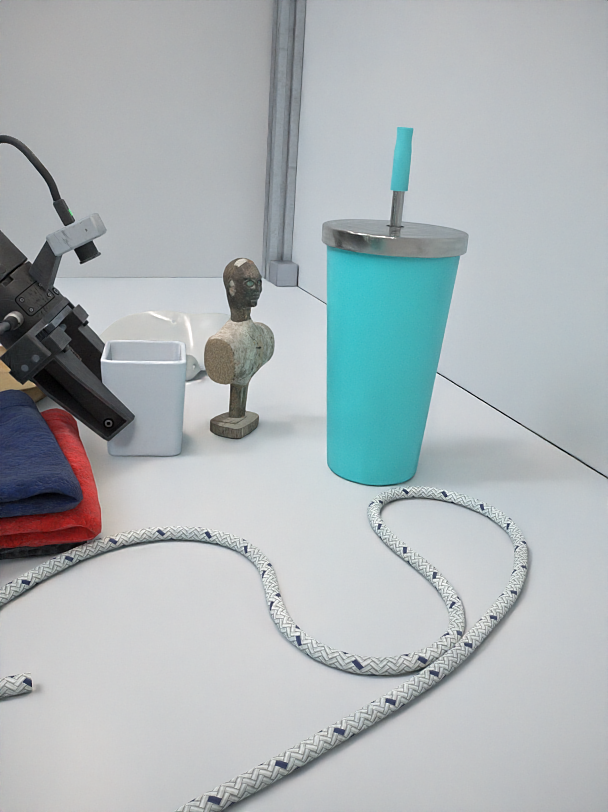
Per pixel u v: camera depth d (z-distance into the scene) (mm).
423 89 852
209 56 1189
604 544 508
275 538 489
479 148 755
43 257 553
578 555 492
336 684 363
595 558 490
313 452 623
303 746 314
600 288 607
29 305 550
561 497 572
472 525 522
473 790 309
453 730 339
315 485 565
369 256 505
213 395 738
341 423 561
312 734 332
